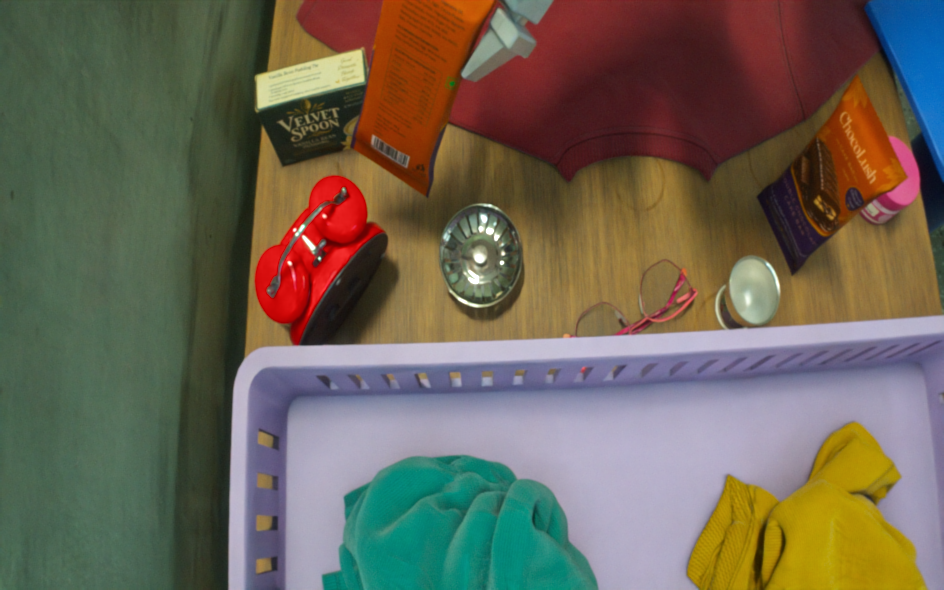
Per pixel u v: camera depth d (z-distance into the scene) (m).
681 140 0.634
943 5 0.668
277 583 0.505
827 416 0.566
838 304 0.599
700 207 0.621
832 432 0.562
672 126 0.637
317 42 0.661
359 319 0.589
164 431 0.447
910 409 0.567
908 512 0.542
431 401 0.566
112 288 0.379
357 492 0.534
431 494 0.489
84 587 0.323
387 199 0.618
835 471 0.503
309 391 0.554
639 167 0.630
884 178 0.437
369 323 0.588
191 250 0.508
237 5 0.608
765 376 0.573
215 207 0.562
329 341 0.583
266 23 0.706
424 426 0.561
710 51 0.661
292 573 0.527
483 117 0.635
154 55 0.435
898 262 0.612
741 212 0.621
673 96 0.645
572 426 0.562
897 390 0.572
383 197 0.618
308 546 0.533
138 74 0.411
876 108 0.657
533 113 0.637
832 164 0.484
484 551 0.448
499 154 0.631
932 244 1.480
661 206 0.621
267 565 0.533
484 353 0.475
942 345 0.527
